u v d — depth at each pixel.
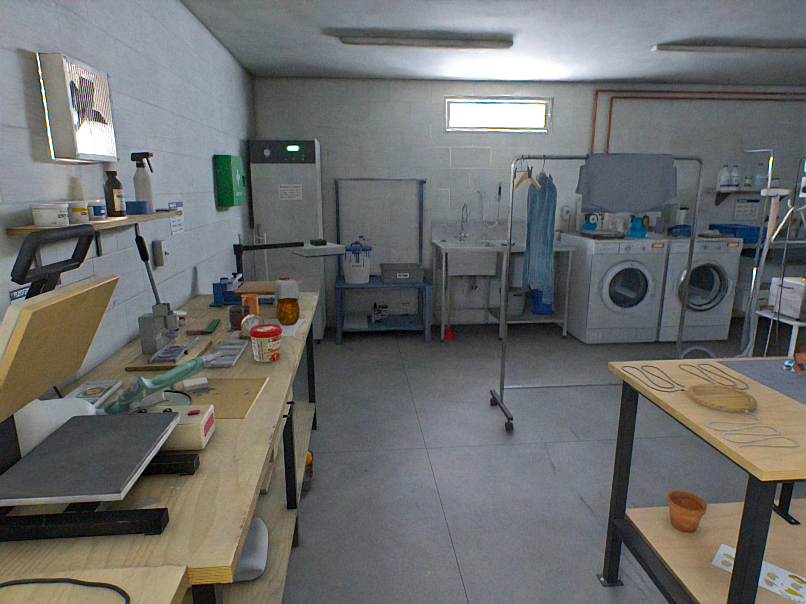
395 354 4.473
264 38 3.463
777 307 3.355
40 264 1.471
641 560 1.654
